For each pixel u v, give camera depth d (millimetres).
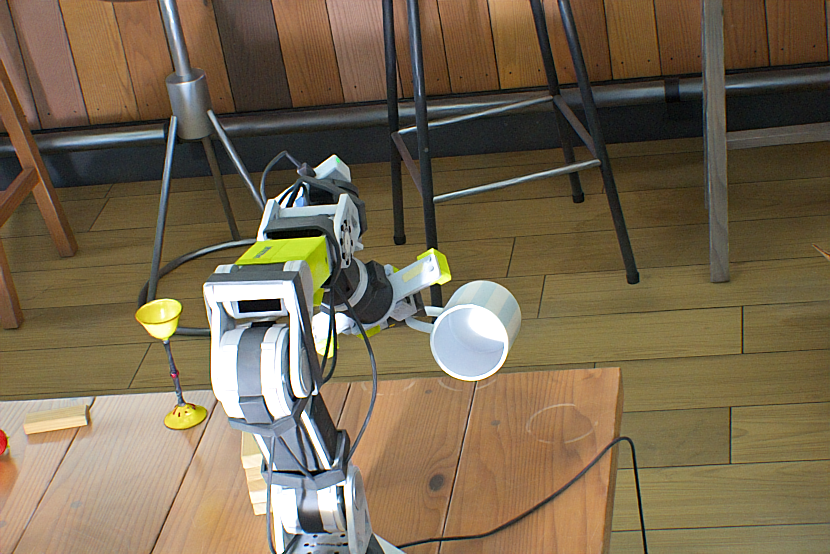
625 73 4430
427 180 3752
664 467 3326
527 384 2208
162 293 4204
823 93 4376
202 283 4216
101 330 4097
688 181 4282
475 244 4176
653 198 4235
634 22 4366
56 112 4699
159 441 2224
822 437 3331
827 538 3082
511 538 1952
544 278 3992
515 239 4167
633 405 3514
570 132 4517
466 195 3782
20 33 4609
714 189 3782
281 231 1812
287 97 4587
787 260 3898
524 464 2065
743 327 3695
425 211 3778
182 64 3914
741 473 3275
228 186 4647
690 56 4385
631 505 3244
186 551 2022
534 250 4108
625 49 4401
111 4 4538
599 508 1974
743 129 4448
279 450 1749
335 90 4559
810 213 4059
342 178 1978
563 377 2209
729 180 4254
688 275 3907
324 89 4561
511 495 2019
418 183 3841
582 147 4526
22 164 4306
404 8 4431
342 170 1979
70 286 4305
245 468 2035
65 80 4653
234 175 4699
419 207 4380
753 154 4350
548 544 1933
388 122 4078
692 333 3705
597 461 2049
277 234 1812
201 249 4329
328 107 4578
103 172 4756
